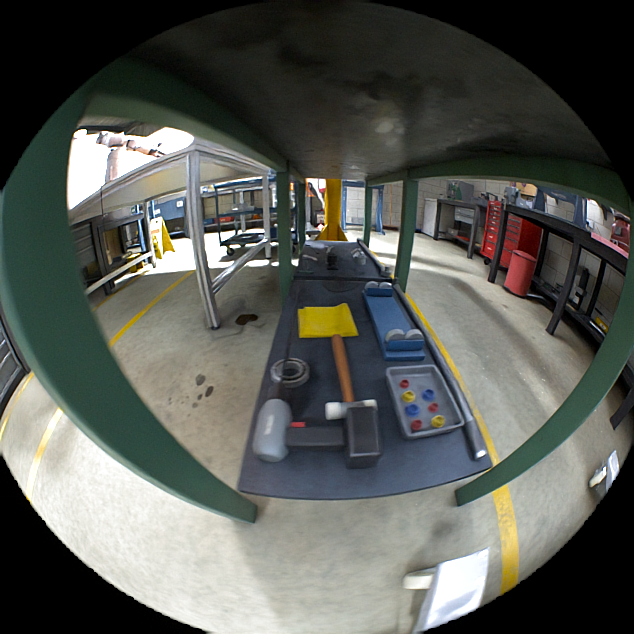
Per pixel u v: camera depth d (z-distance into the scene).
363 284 1.076
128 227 4.130
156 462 0.134
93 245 1.267
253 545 0.296
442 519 0.324
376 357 0.624
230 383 0.779
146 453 0.125
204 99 0.140
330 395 0.510
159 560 0.163
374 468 0.345
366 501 0.417
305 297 0.946
